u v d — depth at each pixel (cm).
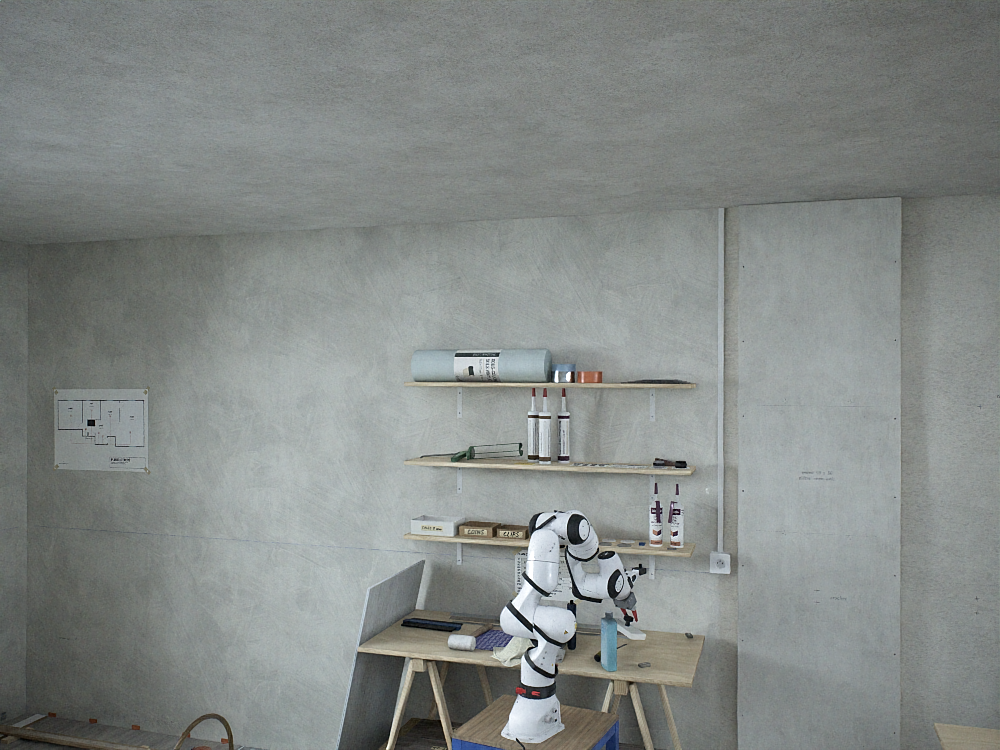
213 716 356.7
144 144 261.8
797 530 344.8
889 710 334.5
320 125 241.2
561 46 182.5
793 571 345.2
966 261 331.3
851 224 339.2
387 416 403.6
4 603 453.7
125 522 447.7
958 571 331.8
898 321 334.0
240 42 180.9
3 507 453.0
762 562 348.8
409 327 400.4
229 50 185.4
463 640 335.2
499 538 370.4
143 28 173.7
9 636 456.7
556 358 379.5
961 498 331.6
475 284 390.8
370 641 348.7
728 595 357.3
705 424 360.3
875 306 336.5
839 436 340.2
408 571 377.1
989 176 300.5
